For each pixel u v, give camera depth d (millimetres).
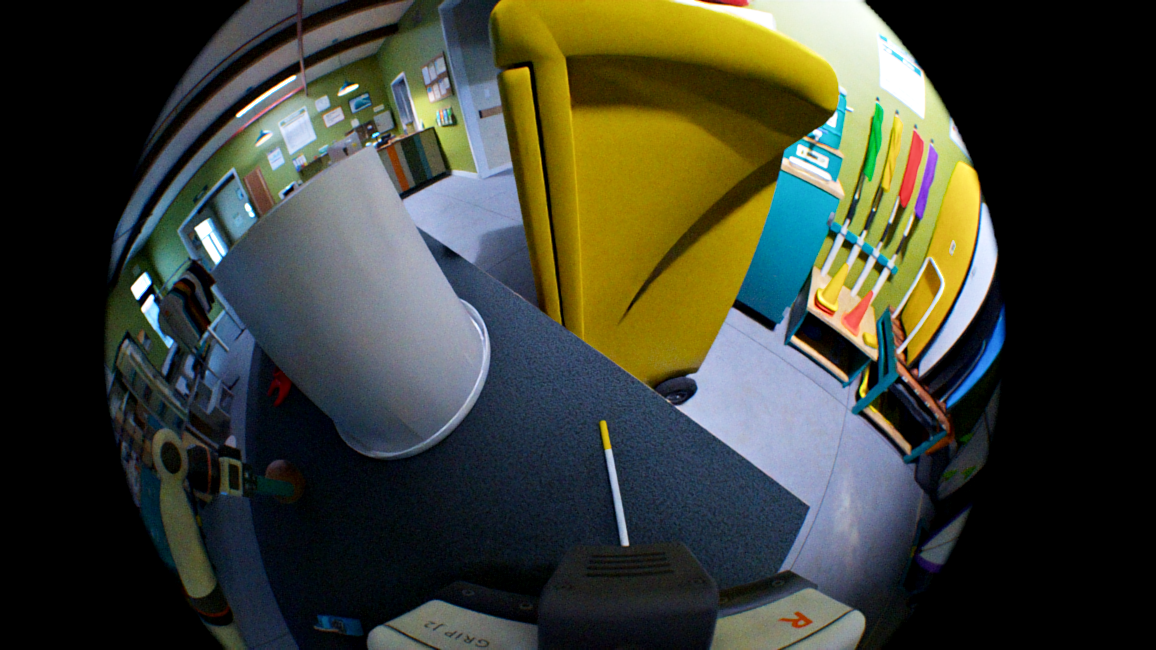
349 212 172
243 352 1928
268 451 329
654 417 326
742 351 1248
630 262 580
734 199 461
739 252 564
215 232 4077
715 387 1154
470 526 265
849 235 847
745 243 543
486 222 2477
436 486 298
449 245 2295
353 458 326
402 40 2249
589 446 315
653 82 297
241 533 670
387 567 225
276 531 226
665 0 170
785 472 826
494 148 3322
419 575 223
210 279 1489
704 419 1069
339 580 200
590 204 477
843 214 839
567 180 427
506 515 272
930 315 365
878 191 544
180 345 899
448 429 327
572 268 574
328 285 174
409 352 264
